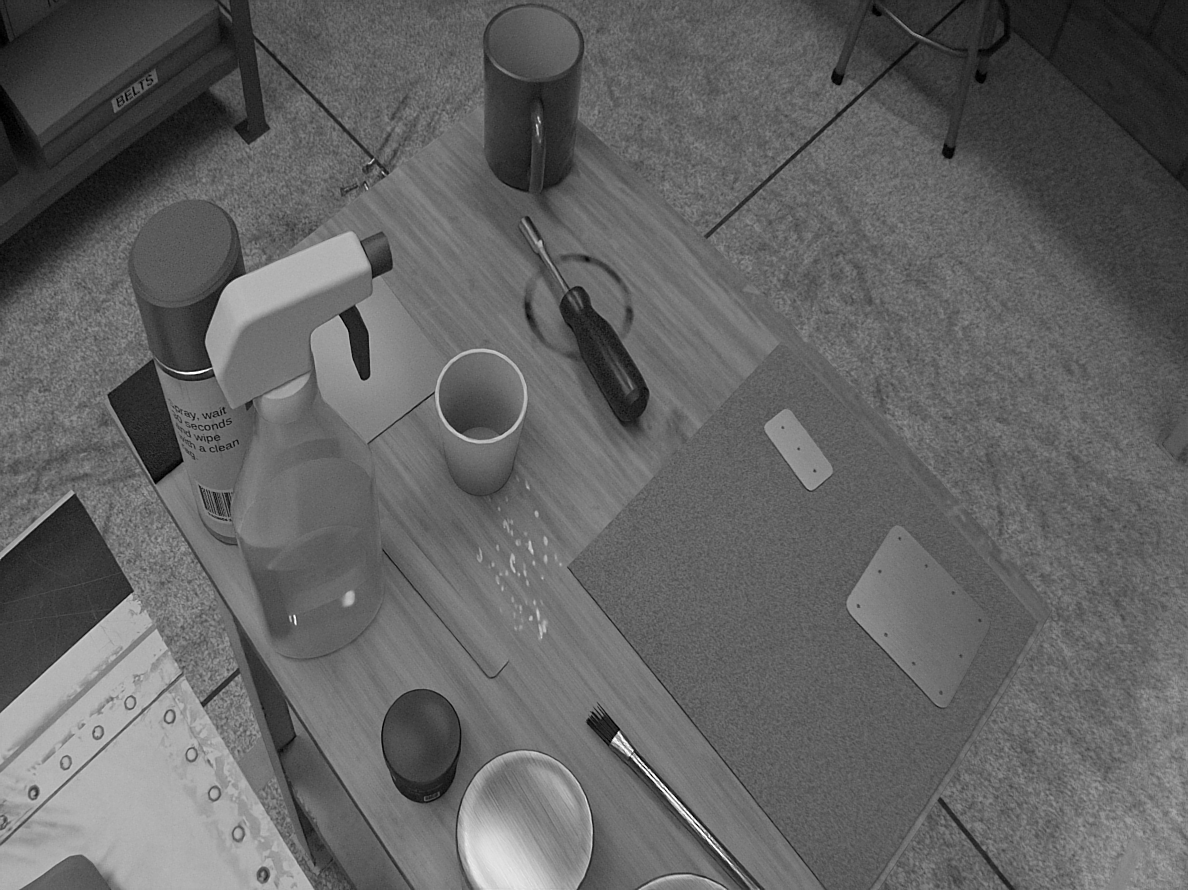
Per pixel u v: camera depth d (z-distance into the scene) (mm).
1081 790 1407
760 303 782
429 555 695
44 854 571
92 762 595
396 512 710
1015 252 1883
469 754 634
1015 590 667
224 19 1945
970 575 672
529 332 773
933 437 1694
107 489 1697
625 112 2054
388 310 784
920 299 1829
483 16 2201
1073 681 1485
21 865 568
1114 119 2070
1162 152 1993
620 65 2120
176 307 538
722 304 782
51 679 621
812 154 1999
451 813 619
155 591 1611
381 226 825
